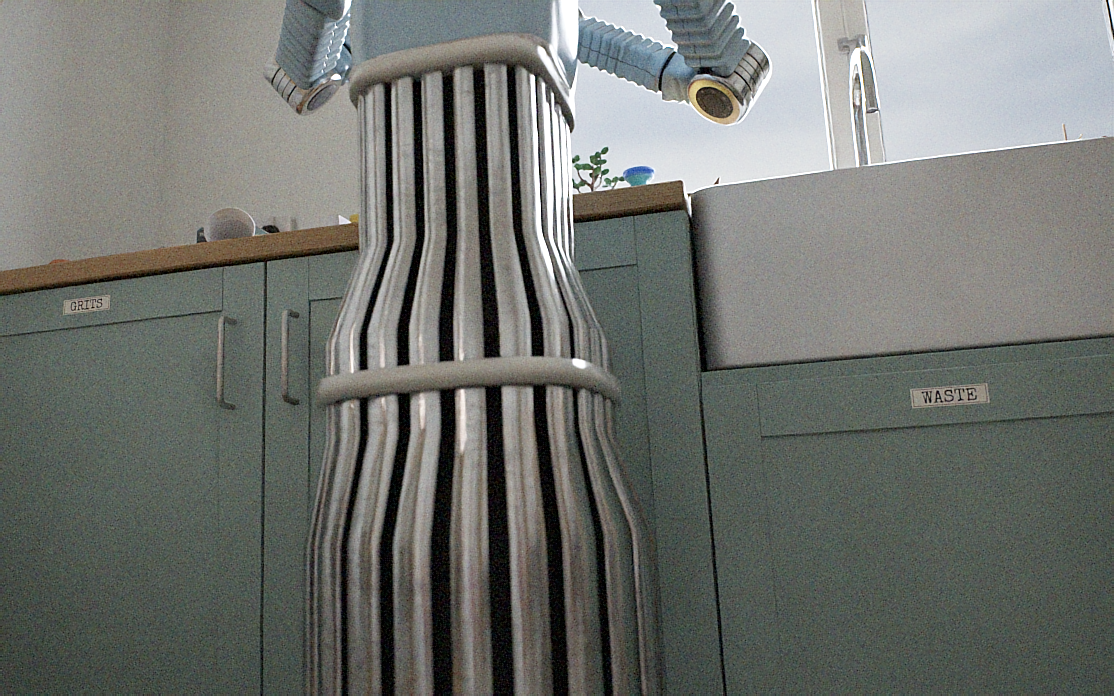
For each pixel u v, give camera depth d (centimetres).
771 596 113.6
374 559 77.3
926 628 109.1
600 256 126.3
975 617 108.1
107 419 141.3
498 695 75.7
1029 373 110.8
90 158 197.6
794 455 116.1
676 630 115.6
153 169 219.1
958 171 119.8
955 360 116.3
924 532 111.0
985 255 117.5
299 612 128.0
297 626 127.7
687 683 114.2
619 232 126.2
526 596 75.7
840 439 115.1
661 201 124.4
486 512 76.9
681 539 117.3
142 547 136.1
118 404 141.3
